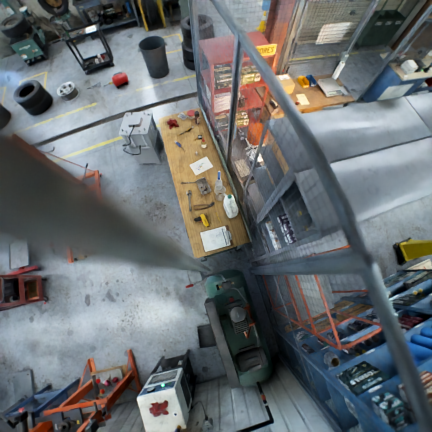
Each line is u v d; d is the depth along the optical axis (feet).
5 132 0.224
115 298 9.364
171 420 5.196
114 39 15.255
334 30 7.629
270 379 7.004
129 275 9.688
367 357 4.291
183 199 7.622
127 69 13.936
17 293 7.940
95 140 12.013
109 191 10.971
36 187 0.263
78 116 12.674
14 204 0.228
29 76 14.267
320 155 2.389
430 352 3.599
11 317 9.001
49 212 0.284
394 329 1.803
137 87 13.287
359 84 13.397
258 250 7.828
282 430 4.494
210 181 7.812
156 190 10.935
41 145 0.293
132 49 14.700
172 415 5.239
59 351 8.583
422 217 10.340
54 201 0.298
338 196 2.233
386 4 12.521
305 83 9.389
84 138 12.093
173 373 6.544
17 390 7.884
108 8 14.364
